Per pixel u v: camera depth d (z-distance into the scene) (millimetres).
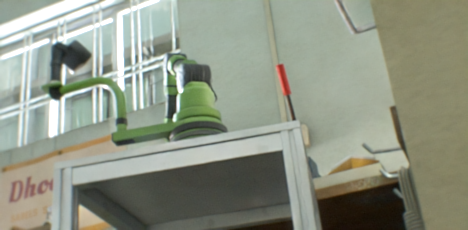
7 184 2944
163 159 1169
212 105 1463
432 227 773
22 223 2812
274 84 2537
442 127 815
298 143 1128
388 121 2270
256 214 1568
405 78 862
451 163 792
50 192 2814
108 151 2759
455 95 824
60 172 1199
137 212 1511
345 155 2291
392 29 899
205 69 1502
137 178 1188
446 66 844
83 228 2648
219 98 2625
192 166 1161
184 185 1367
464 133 800
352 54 2437
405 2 907
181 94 1469
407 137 829
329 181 1627
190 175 1313
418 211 1133
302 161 1112
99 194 1325
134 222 1530
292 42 2577
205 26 2807
